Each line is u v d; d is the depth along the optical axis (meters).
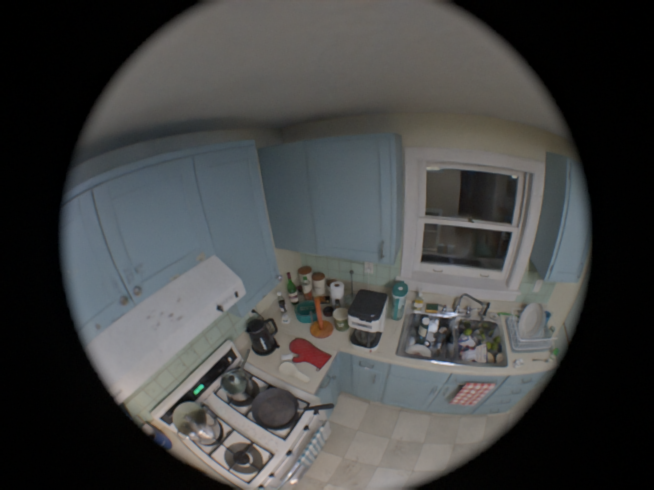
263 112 0.821
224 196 0.786
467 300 1.356
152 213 0.521
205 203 0.701
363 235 1.214
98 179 0.326
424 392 1.169
